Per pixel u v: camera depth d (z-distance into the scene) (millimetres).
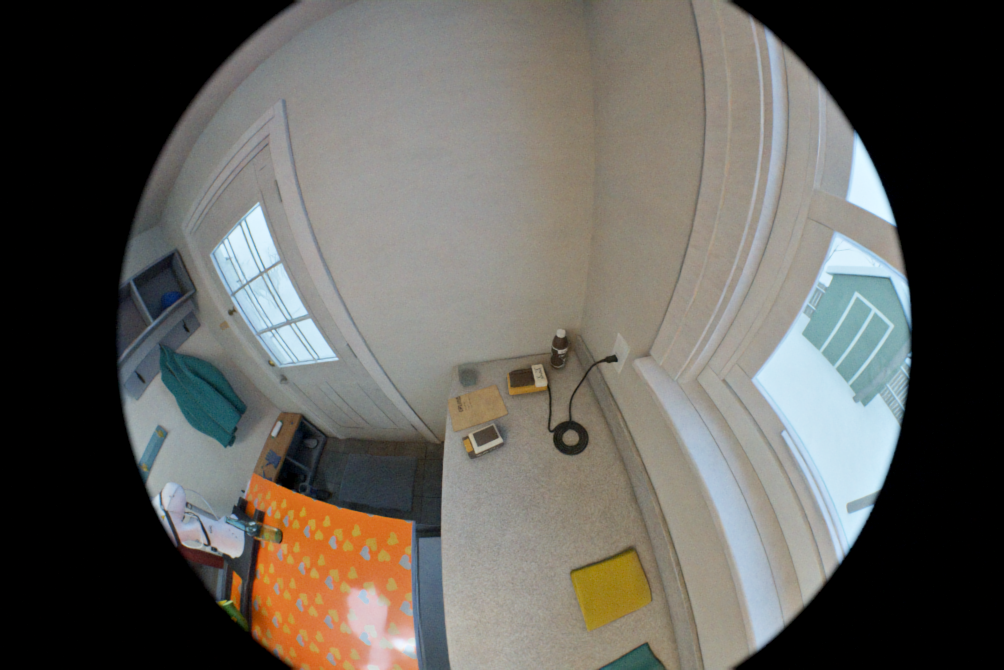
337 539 318
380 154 373
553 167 473
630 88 201
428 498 1116
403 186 452
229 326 515
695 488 241
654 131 220
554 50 219
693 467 207
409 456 1369
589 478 499
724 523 118
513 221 573
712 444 217
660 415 384
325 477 1100
